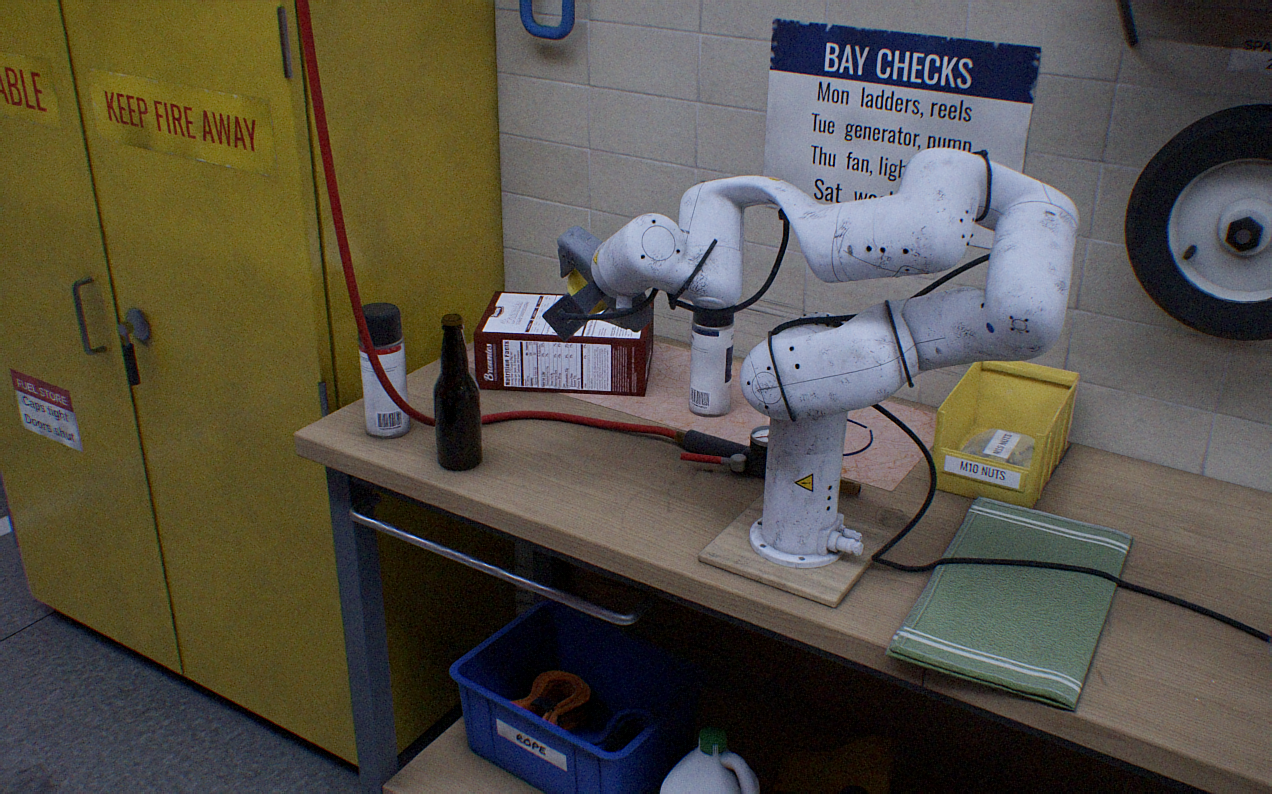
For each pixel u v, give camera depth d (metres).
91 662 2.789
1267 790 1.234
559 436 1.883
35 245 2.351
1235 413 1.754
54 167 2.225
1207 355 1.746
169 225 2.107
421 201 2.139
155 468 2.413
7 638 2.863
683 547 1.605
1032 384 1.864
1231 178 1.564
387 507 2.265
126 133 2.077
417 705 2.506
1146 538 1.645
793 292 2.070
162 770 2.483
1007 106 1.766
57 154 2.206
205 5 1.863
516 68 2.207
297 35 1.820
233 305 2.094
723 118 2.020
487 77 2.209
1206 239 1.606
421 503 1.854
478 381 2.022
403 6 1.986
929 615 1.460
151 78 1.992
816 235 1.287
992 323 1.265
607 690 2.381
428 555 2.411
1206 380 1.759
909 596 1.514
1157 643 1.436
